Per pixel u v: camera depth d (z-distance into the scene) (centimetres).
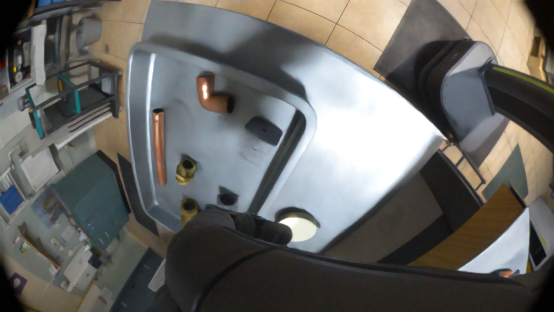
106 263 217.5
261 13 65.4
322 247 25.8
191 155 20.6
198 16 12.0
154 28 12.8
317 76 13.5
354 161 17.0
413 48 57.2
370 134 15.1
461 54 35.1
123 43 80.4
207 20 12.2
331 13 59.7
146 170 23.7
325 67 13.0
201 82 13.6
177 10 11.6
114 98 94.2
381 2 49.9
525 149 46.3
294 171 19.1
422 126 13.2
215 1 63.5
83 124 76.9
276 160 18.4
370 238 28.7
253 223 6.6
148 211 27.5
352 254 31.0
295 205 21.8
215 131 18.0
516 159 54.9
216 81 15.1
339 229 22.7
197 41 13.4
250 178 20.4
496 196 6.7
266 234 6.8
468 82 38.4
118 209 177.8
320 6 58.8
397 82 68.8
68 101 62.0
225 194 22.1
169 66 14.8
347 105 14.3
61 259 95.6
